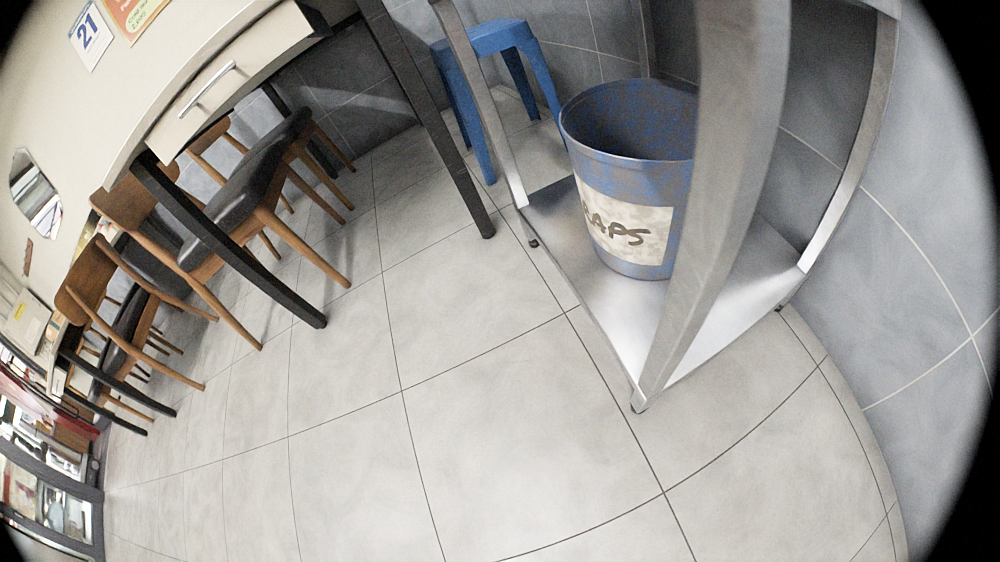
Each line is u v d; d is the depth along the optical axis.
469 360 0.648
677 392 0.454
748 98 0.065
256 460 0.681
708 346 0.356
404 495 0.518
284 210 1.651
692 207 0.129
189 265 0.640
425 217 1.002
